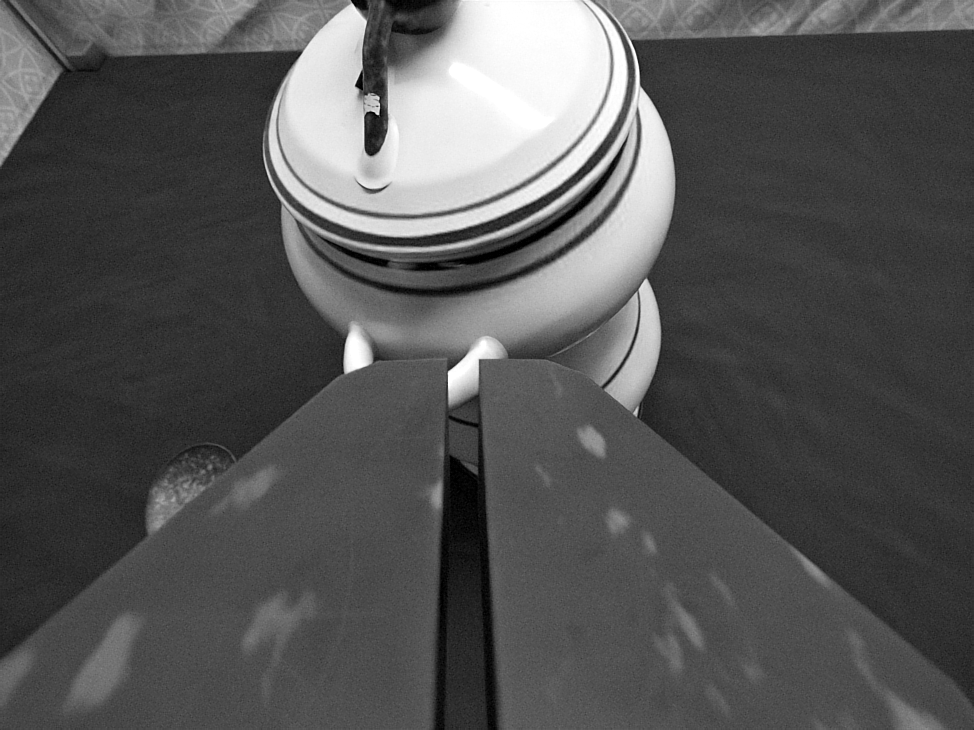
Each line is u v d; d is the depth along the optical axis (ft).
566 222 0.583
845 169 1.326
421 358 0.645
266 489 0.231
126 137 1.769
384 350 0.655
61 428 1.380
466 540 1.127
